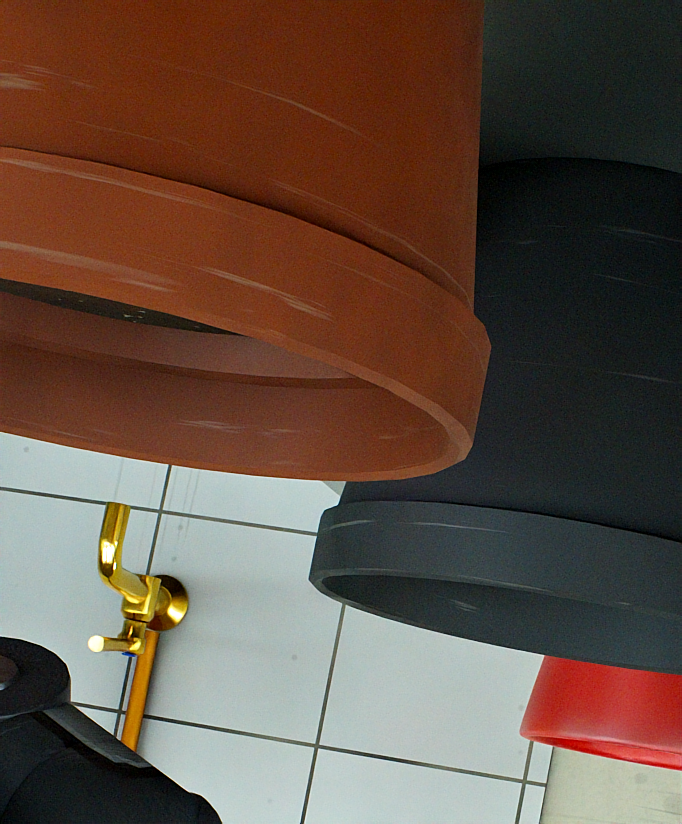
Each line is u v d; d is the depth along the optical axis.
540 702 0.868
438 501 0.447
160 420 0.360
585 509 0.439
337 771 2.016
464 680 2.007
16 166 0.248
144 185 0.251
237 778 2.032
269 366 0.353
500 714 1.996
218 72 0.260
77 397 0.359
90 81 0.255
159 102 0.256
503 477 0.443
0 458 2.123
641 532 0.438
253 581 2.057
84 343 0.357
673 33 0.386
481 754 1.994
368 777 2.010
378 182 0.273
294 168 0.263
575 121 0.441
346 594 0.513
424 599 0.536
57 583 2.093
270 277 0.257
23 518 2.109
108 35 0.257
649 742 0.834
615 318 0.450
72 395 0.359
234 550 2.065
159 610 2.044
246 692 2.042
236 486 2.074
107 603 2.080
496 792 1.986
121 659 2.070
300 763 2.023
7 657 0.199
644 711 0.837
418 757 2.004
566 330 0.450
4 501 2.116
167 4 0.259
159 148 0.255
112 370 0.360
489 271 0.463
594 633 0.546
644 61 0.402
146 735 2.054
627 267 0.454
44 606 2.092
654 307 0.452
